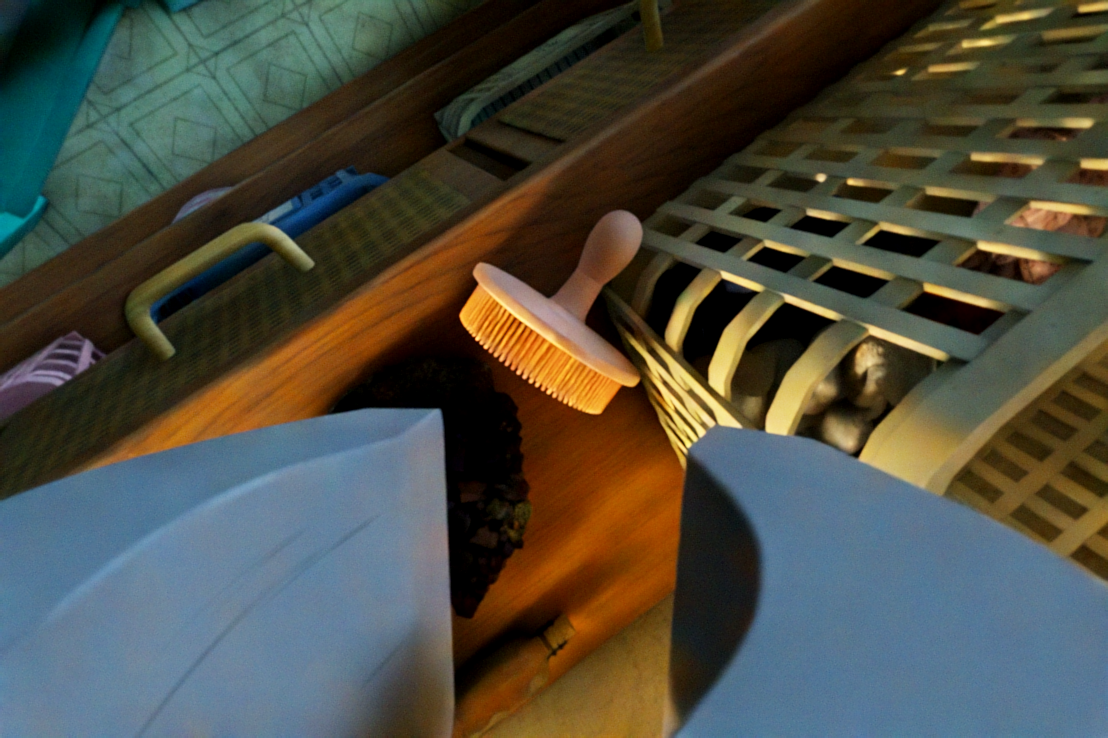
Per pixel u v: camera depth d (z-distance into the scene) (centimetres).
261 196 66.4
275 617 5.4
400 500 7.1
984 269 33.3
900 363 29.2
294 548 5.6
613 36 75.2
